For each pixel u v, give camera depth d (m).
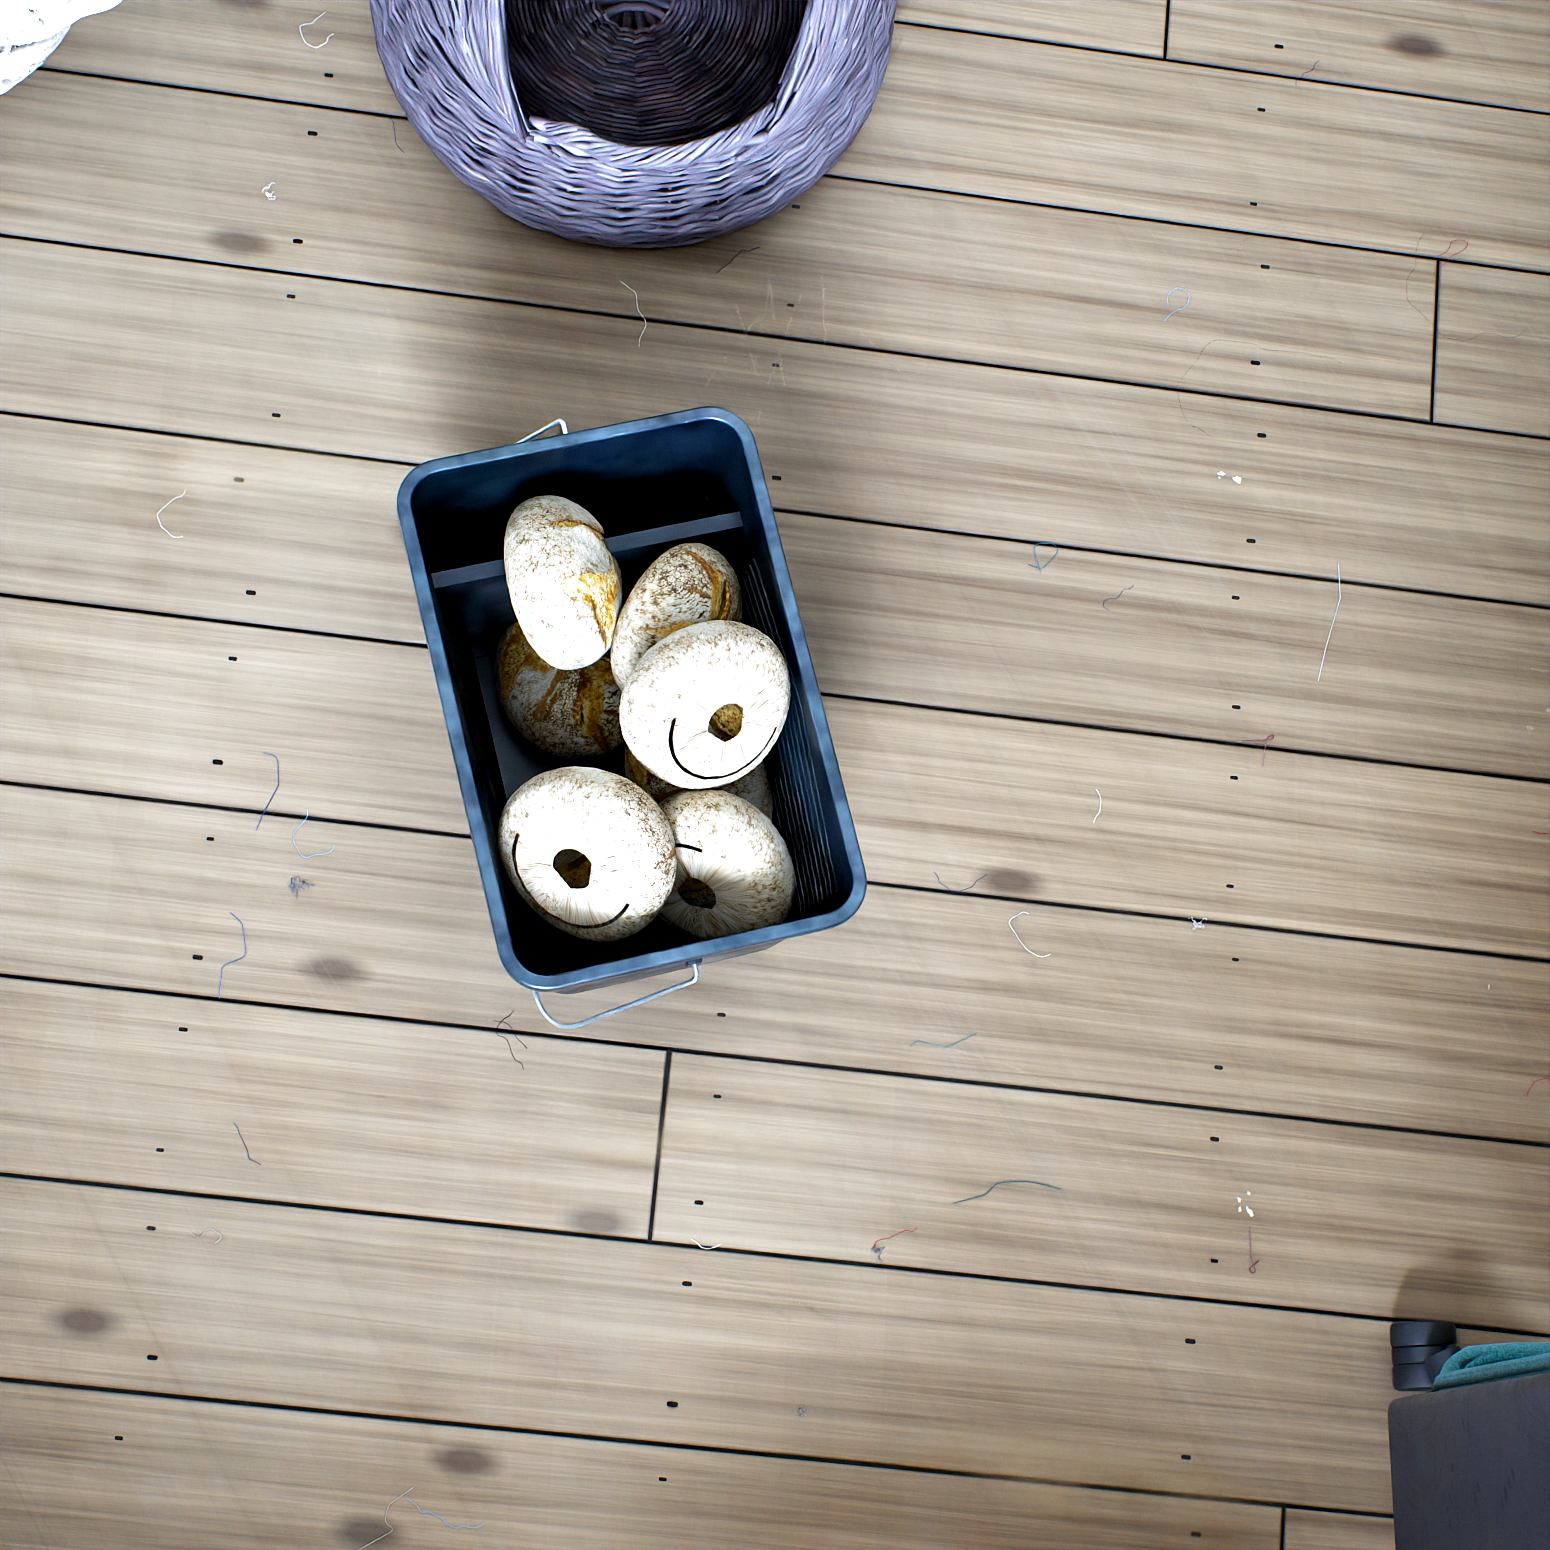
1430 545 2.503
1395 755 2.457
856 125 2.484
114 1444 2.219
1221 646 2.461
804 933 2.144
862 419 2.472
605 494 2.311
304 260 2.448
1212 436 2.503
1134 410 2.501
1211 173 2.559
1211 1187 2.357
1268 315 2.534
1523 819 2.457
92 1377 2.228
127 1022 2.291
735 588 2.250
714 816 2.182
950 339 2.496
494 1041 2.319
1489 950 2.427
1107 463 2.487
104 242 2.432
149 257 2.434
